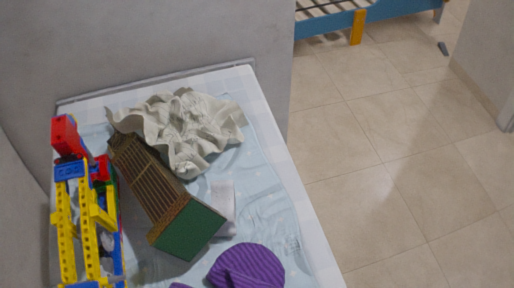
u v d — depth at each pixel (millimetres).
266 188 470
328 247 422
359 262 1326
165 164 449
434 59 2092
